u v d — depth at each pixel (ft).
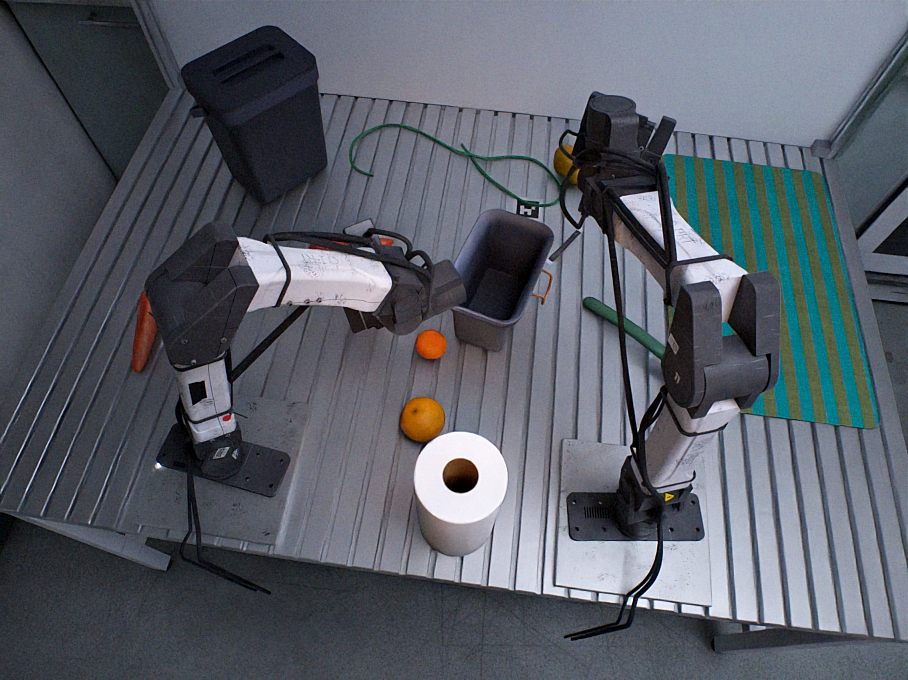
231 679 4.746
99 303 3.537
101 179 6.074
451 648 4.884
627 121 2.299
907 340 6.353
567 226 3.865
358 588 5.097
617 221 2.281
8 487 3.039
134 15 4.511
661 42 3.737
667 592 2.769
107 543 4.150
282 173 3.785
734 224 3.884
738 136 4.269
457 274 2.652
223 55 3.372
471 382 3.324
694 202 3.969
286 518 2.954
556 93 4.177
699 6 3.503
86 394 3.254
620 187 2.319
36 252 5.277
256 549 2.880
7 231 4.913
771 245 3.806
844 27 3.474
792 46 3.628
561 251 3.745
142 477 3.039
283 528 2.930
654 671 4.817
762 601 2.797
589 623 4.988
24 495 2.984
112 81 5.093
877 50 3.562
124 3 4.287
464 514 2.247
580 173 2.557
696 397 1.858
